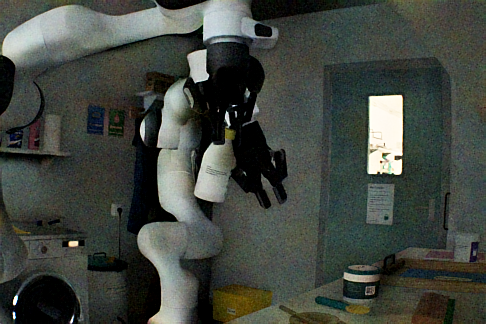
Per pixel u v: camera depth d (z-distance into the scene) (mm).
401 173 3191
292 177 3742
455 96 2334
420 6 179
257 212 3926
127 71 3394
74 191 3031
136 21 884
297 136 3735
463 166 2269
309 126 3673
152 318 1355
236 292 3658
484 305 1101
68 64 2962
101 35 832
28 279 2103
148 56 3560
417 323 977
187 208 1335
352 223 3404
